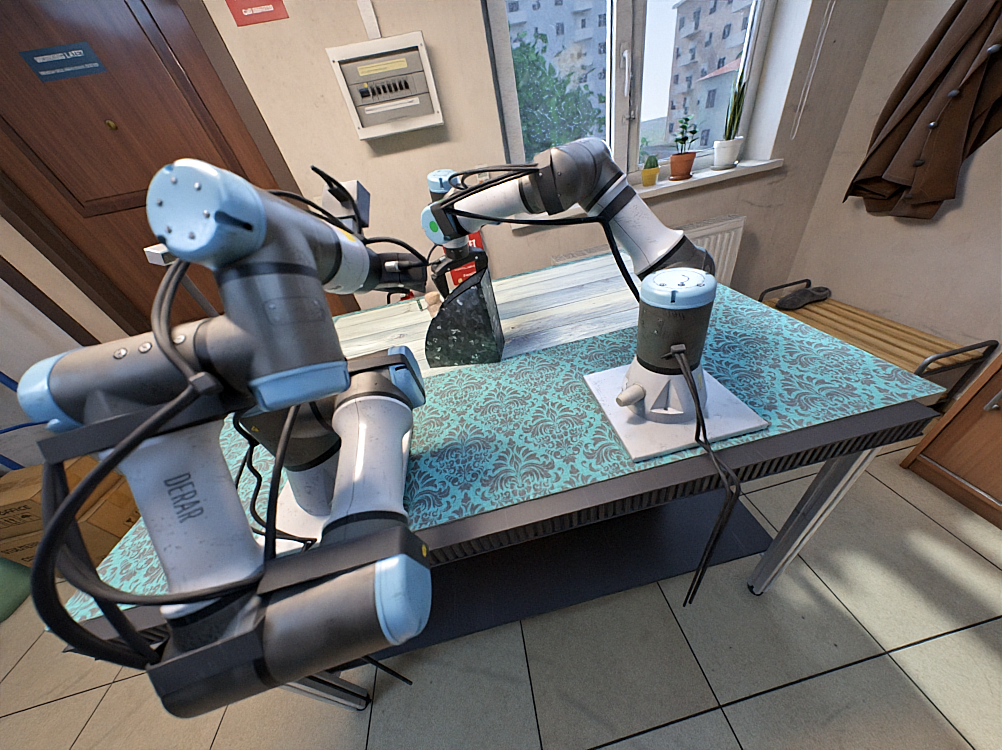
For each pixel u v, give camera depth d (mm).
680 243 467
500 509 426
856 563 962
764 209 1548
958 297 1195
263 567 237
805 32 1187
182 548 217
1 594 1298
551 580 861
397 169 1177
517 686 872
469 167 1217
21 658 1168
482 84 1091
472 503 437
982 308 1146
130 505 1390
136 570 446
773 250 1688
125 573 445
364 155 1136
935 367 1136
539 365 673
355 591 227
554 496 428
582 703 826
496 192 458
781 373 534
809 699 769
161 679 208
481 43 1034
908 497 1082
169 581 219
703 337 416
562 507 413
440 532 415
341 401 358
